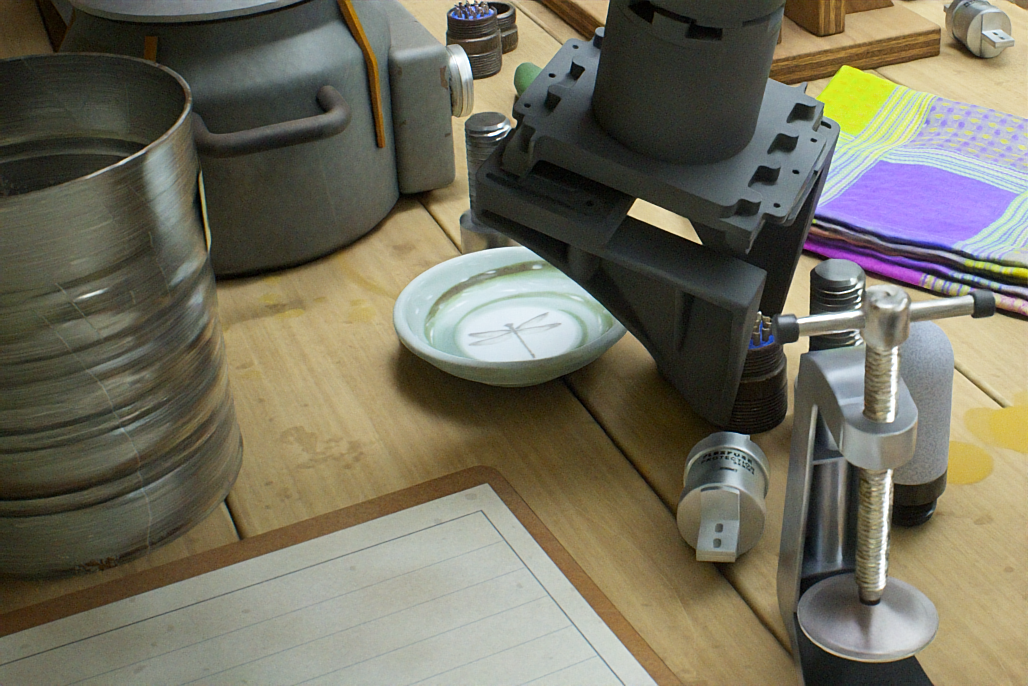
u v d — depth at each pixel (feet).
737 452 1.848
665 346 1.971
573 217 1.824
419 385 2.128
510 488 1.909
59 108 1.951
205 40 2.245
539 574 1.761
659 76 1.773
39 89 1.935
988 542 1.856
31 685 1.559
